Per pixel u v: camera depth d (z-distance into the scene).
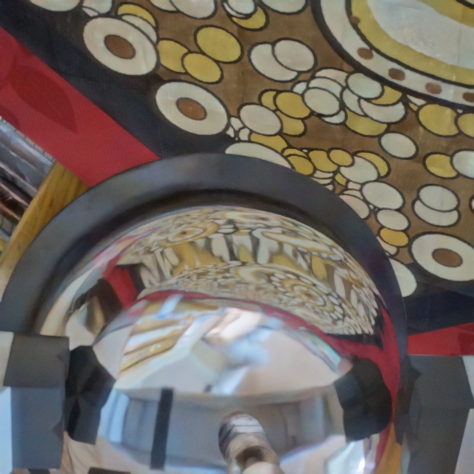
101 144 0.331
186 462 0.213
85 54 0.295
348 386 0.218
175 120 0.303
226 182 0.243
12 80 0.321
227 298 0.212
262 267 0.217
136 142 0.324
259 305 0.213
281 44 0.268
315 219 0.246
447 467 0.215
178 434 0.211
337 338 0.217
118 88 0.301
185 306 0.212
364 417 0.221
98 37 0.288
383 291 0.256
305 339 0.214
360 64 0.264
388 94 0.268
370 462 0.226
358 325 0.221
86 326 0.220
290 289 0.216
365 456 0.224
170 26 0.276
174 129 0.307
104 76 0.299
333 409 0.217
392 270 0.257
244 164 0.245
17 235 0.500
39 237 0.242
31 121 0.334
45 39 0.295
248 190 0.243
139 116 0.307
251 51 0.273
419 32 0.250
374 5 0.249
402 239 0.310
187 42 0.278
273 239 0.227
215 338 0.210
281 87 0.279
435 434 0.211
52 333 0.228
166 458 0.212
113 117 0.311
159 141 0.313
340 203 0.251
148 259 0.222
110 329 0.214
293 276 0.218
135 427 0.212
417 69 0.259
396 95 0.268
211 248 0.221
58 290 0.233
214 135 0.303
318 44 0.264
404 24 0.250
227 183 0.243
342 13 0.254
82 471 0.219
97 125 0.324
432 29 0.248
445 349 0.352
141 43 0.284
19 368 0.207
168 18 0.274
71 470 0.223
